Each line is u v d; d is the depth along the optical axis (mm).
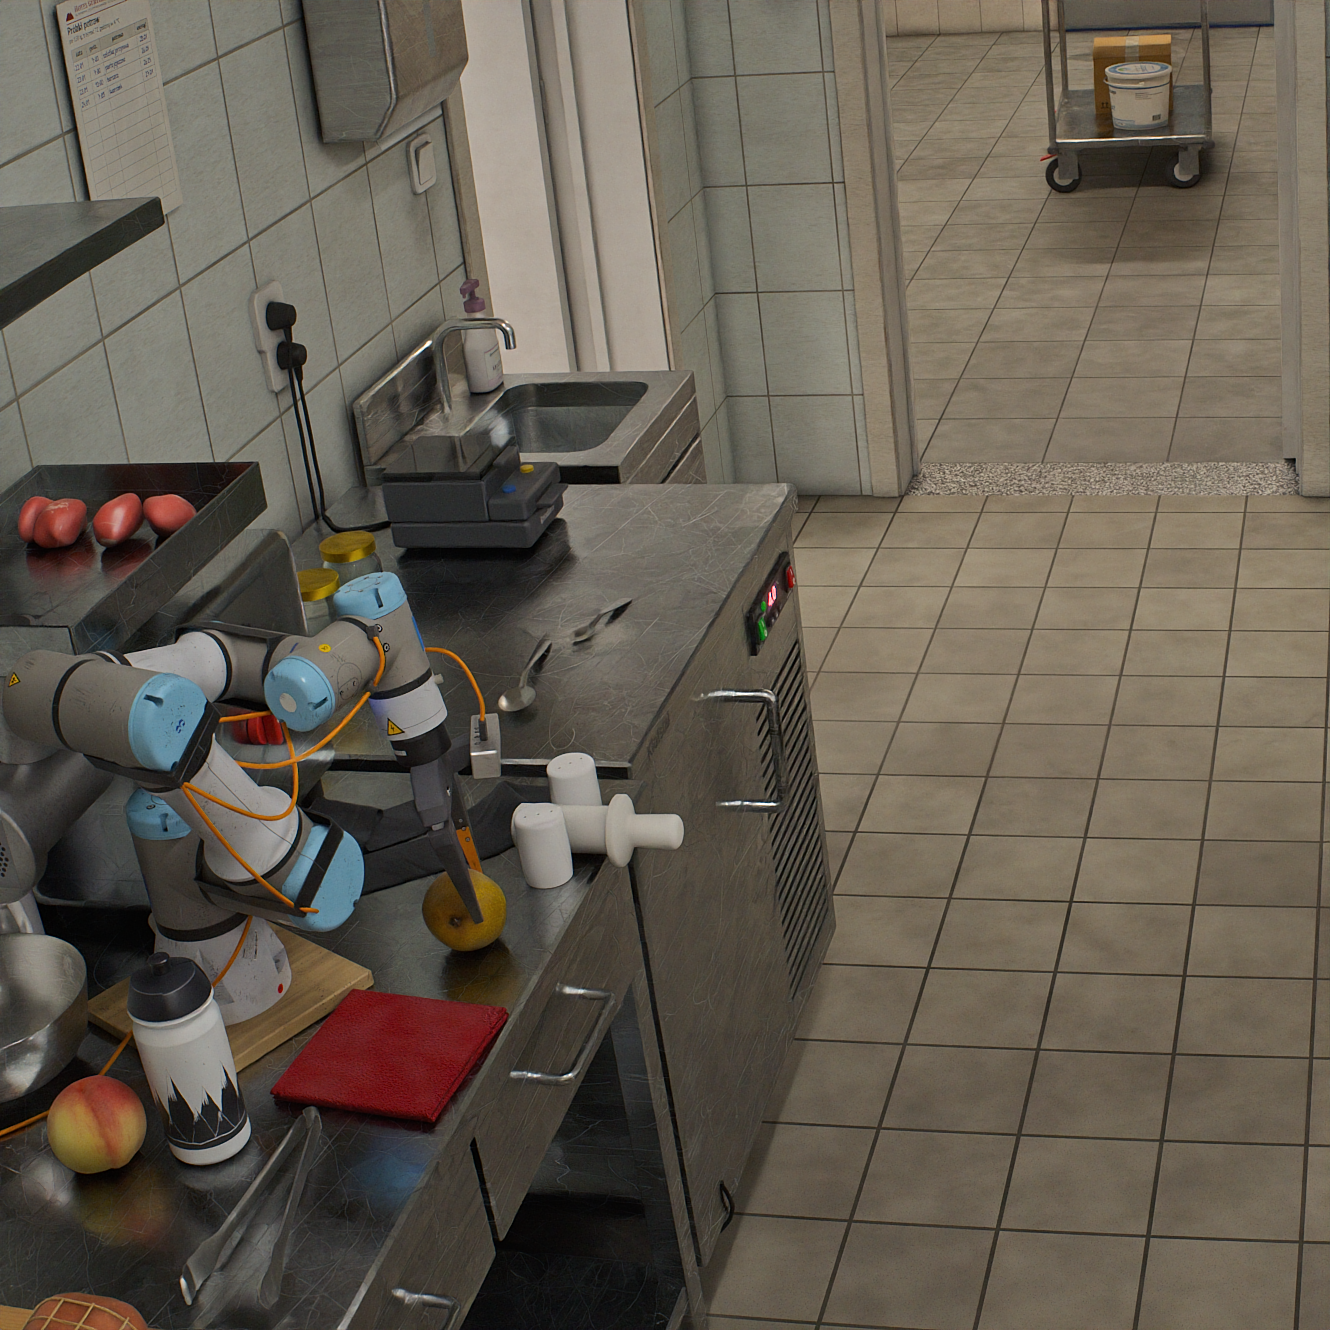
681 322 4852
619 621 2694
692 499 3034
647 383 3486
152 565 1931
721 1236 2932
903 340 5223
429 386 3439
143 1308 1614
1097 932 3545
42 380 2427
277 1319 1602
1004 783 3996
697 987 2642
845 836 3863
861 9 4776
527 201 4603
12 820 1846
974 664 4431
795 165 4948
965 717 4232
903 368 5239
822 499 5259
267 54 2945
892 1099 3186
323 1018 1964
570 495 3078
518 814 2141
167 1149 1795
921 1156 3064
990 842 3816
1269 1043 3249
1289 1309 2738
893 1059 3273
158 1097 1745
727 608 2735
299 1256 1668
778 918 3030
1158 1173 2999
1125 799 3918
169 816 1865
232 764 1764
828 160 4932
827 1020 3372
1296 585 4666
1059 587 4732
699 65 4881
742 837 2839
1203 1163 3012
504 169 4583
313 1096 1839
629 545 2904
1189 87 8157
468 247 3640
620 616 2707
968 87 9282
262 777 2180
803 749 3170
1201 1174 2991
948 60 9827
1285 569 4742
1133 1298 2778
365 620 1906
